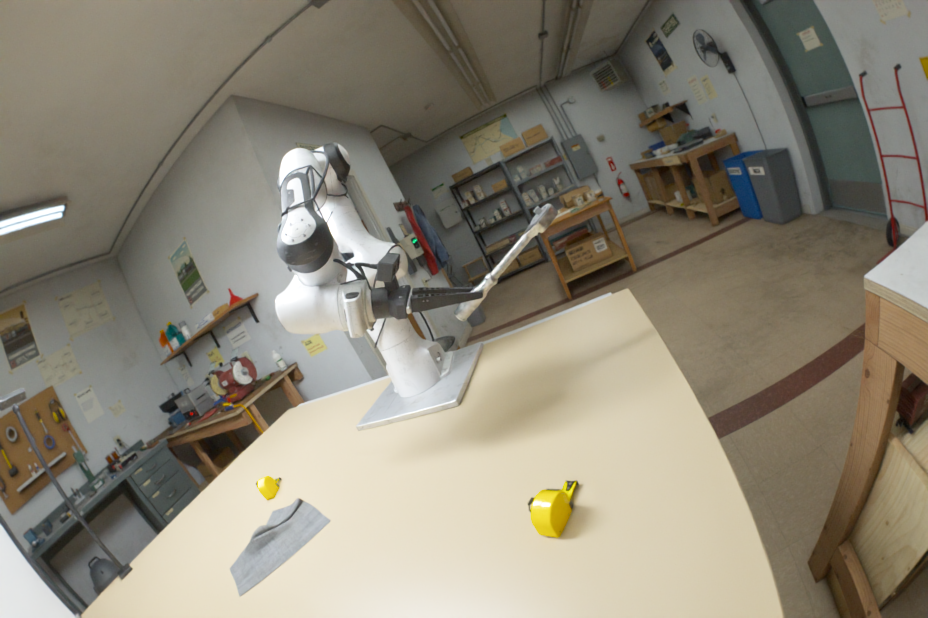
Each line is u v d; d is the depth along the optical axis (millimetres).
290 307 582
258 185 1957
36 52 389
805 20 1097
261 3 1200
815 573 365
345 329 607
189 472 2560
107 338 2263
